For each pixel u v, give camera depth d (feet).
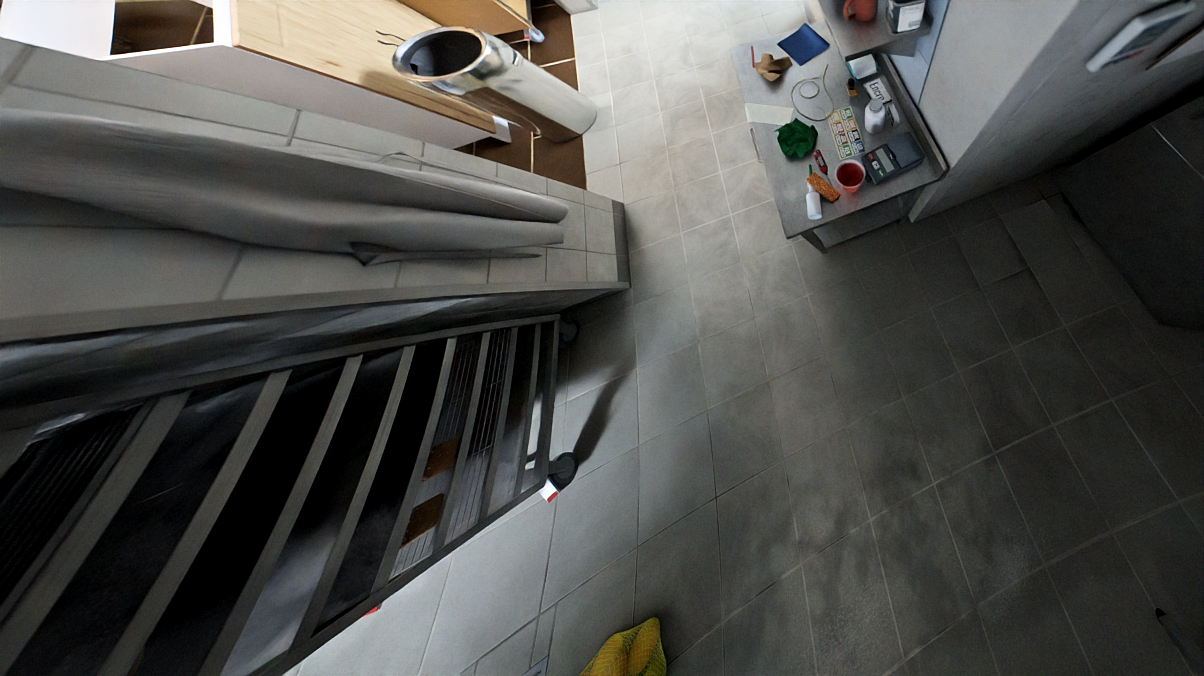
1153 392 5.217
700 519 4.840
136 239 2.648
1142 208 4.670
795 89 4.162
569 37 8.429
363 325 3.569
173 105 2.933
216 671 3.078
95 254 2.561
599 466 5.118
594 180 6.882
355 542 3.737
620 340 5.707
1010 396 5.206
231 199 2.772
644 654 4.342
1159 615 4.467
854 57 2.676
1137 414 5.121
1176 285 4.682
